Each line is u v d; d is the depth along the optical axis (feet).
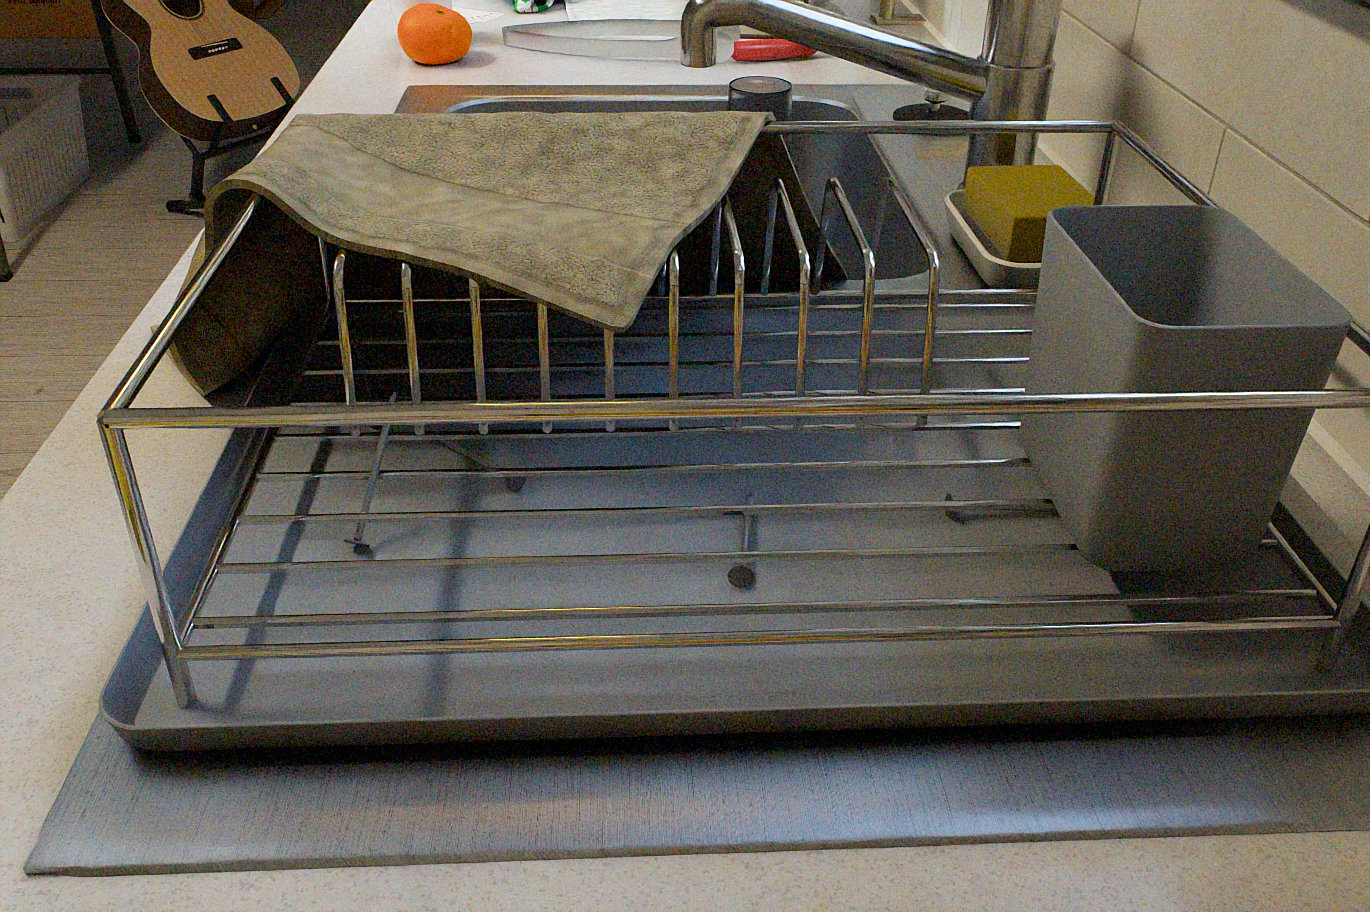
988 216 2.459
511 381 2.035
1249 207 2.166
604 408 1.202
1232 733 1.385
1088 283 1.429
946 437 1.900
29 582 1.601
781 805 1.286
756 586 1.578
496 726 1.327
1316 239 1.961
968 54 3.851
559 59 3.876
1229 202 2.236
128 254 9.854
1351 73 1.861
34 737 1.367
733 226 1.773
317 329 2.011
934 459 1.845
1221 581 1.601
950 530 1.690
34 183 10.259
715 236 2.053
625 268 1.648
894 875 1.223
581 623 1.512
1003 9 2.567
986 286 2.417
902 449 1.868
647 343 2.159
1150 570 1.482
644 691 1.411
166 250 9.933
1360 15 1.836
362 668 1.437
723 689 1.415
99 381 2.061
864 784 1.312
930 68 2.629
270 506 1.717
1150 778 1.325
